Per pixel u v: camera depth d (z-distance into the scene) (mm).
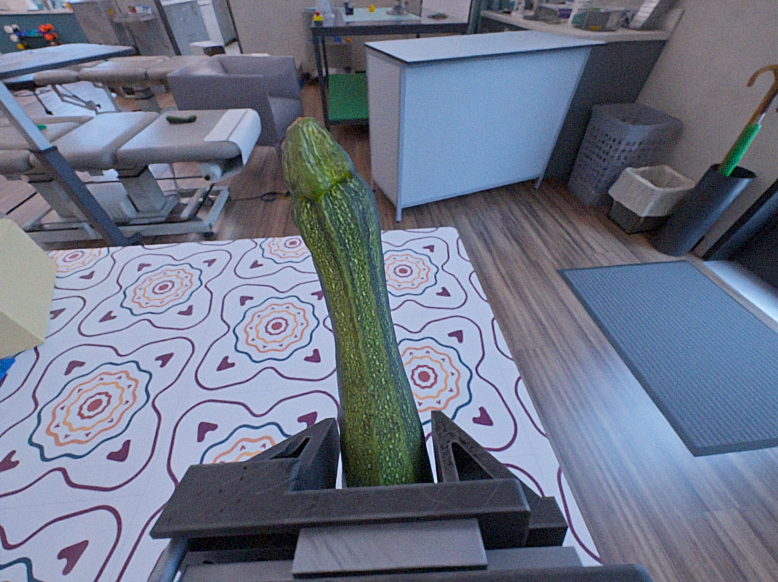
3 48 6008
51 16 5758
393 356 117
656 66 1949
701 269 1710
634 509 950
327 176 99
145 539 299
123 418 381
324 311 499
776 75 1340
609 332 1408
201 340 462
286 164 102
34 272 508
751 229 1596
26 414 386
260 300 518
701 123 1724
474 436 362
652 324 1437
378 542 65
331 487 112
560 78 1785
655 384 1228
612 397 1201
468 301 511
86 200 1416
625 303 1530
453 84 1576
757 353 1322
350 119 2884
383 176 2055
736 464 1034
